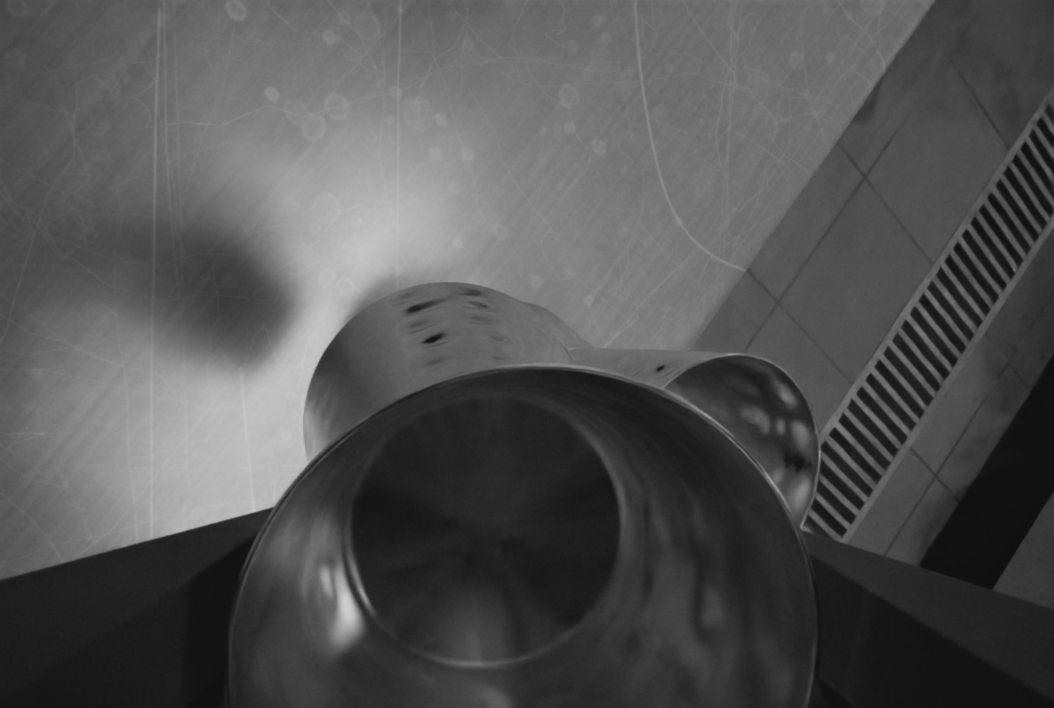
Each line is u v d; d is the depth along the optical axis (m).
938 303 1.344
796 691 0.077
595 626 0.104
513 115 0.246
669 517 0.095
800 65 0.283
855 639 0.075
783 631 0.079
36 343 0.207
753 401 0.199
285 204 0.225
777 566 0.078
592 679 0.099
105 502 0.218
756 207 0.284
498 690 0.101
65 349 0.210
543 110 0.249
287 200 0.225
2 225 0.200
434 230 0.242
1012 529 1.501
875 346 1.308
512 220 0.251
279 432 0.233
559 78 0.250
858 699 0.074
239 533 0.083
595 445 0.103
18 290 0.204
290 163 0.224
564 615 0.106
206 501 0.228
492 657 0.105
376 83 0.229
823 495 1.311
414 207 0.239
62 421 0.212
